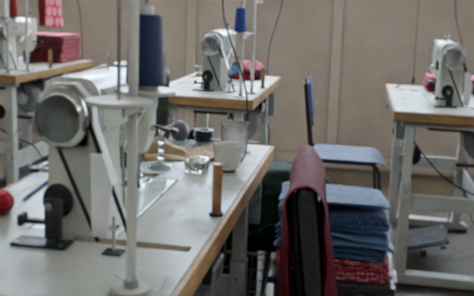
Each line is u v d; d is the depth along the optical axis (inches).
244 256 89.78
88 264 48.73
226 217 60.72
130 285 44.13
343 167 233.40
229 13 232.69
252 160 83.22
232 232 97.02
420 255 153.94
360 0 225.17
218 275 58.94
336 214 80.47
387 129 229.68
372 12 225.09
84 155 54.01
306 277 61.61
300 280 63.22
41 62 192.17
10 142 165.26
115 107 38.42
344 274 81.27
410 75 225.99
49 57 178.44
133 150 42.96
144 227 57.13
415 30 223.72
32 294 43.47
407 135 132.54
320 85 231.19
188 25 234.90
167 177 73.54
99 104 38.55
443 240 146.93
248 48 233.33
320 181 65.56
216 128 239.09
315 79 231.18
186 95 137.84
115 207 57.37
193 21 234.42
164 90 45.20
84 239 54.51
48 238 52.42
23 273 46.67
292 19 229.58
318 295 61.74
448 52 135.70
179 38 236.68
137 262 49.49
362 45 227.11
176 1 235.03
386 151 230.77
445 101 137.13
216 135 239.45
